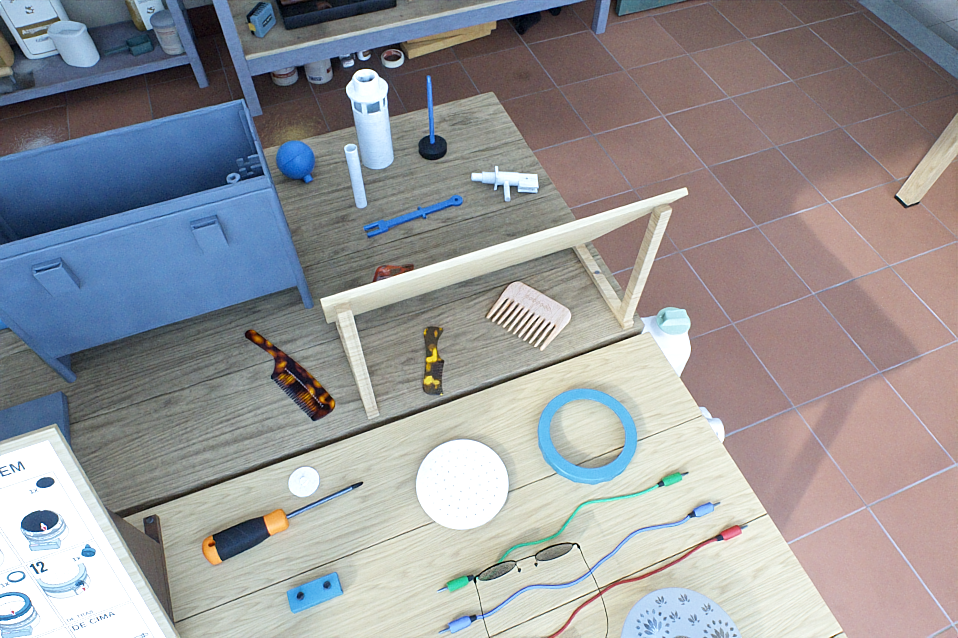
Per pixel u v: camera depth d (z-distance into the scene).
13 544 0.619
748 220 2.193
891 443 1.751
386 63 2.625
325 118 2.460
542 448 0.864
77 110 2.477
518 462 0.872
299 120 2.453
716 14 2.868
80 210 0.901
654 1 2.842
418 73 2.616
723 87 2.585
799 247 2.130
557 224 1.107
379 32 2.398
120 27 2.540
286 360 0.950
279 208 0.829
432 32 2.481
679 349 1.561
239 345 0.969
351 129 1.235
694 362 1.885
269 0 2.461
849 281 2.055
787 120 2.478
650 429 0.900
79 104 2.497
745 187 2.279
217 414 0.907
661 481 0.850
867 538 1.610
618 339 0.999
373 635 0.754
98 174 0.868
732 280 2.051
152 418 0.903
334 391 0.928
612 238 2.143
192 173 0.923
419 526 0.825
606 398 0.905
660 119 2.474
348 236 1.088
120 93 2.535
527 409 0.915
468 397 0.925
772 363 1.886
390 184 1.156
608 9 2.694
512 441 0.889
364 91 1.050
